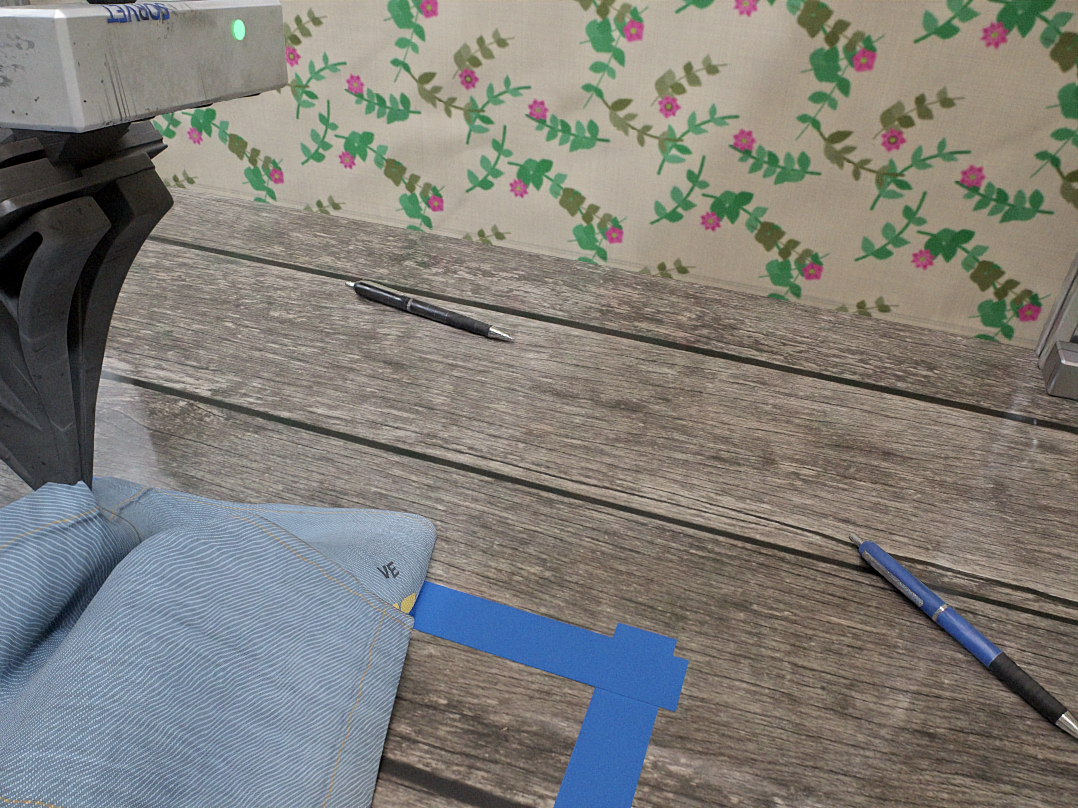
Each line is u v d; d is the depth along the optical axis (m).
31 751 0.239
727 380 0.556
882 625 0.398
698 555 0.430
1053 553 0.439
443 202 0.694
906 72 0.529
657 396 0.539
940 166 0.554
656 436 0.506
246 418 0.507
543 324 0.604
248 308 0.608
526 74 0.611
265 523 0.319
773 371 0.566
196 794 0.274
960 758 0.343
